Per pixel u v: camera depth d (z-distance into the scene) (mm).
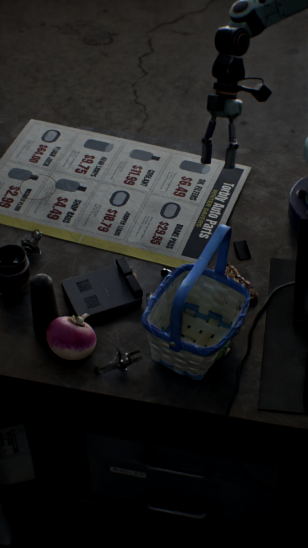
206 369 1768
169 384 1792
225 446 1820
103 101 4008
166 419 1789
